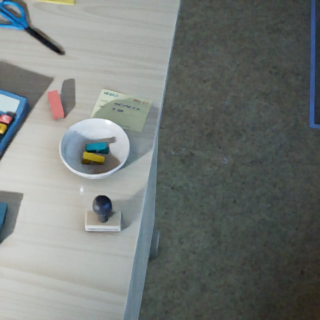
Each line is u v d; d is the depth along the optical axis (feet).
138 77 4.248
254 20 8.743
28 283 3.510
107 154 3.927
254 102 8.038
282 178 7.496
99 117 4.075
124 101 4.143
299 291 6.797
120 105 4.126
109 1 4.592
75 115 4.082
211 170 7.527
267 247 7.050
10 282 3.509
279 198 7.362
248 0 8.934
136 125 4.052
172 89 8.105
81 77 4.237
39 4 4.564
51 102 4.068
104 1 4.591
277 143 7.740
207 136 7.763
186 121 7.865
